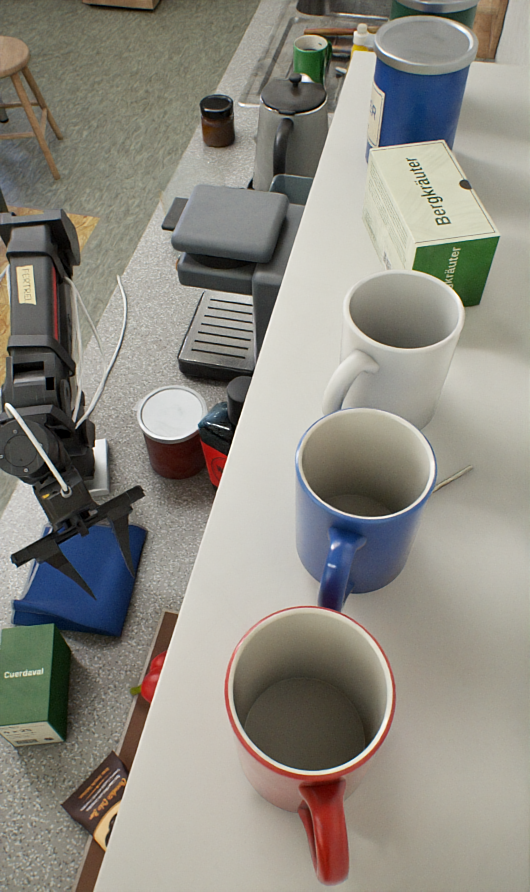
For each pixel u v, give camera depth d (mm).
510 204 697
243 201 1032
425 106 654
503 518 495
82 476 1042
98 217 2896
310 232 677
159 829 387
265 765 315
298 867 376
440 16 701
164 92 3452
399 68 631
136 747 848
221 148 1575
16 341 866
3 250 2786
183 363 1161
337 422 433
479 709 421
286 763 398
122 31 3822
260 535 490
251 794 396
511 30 1283
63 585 966
